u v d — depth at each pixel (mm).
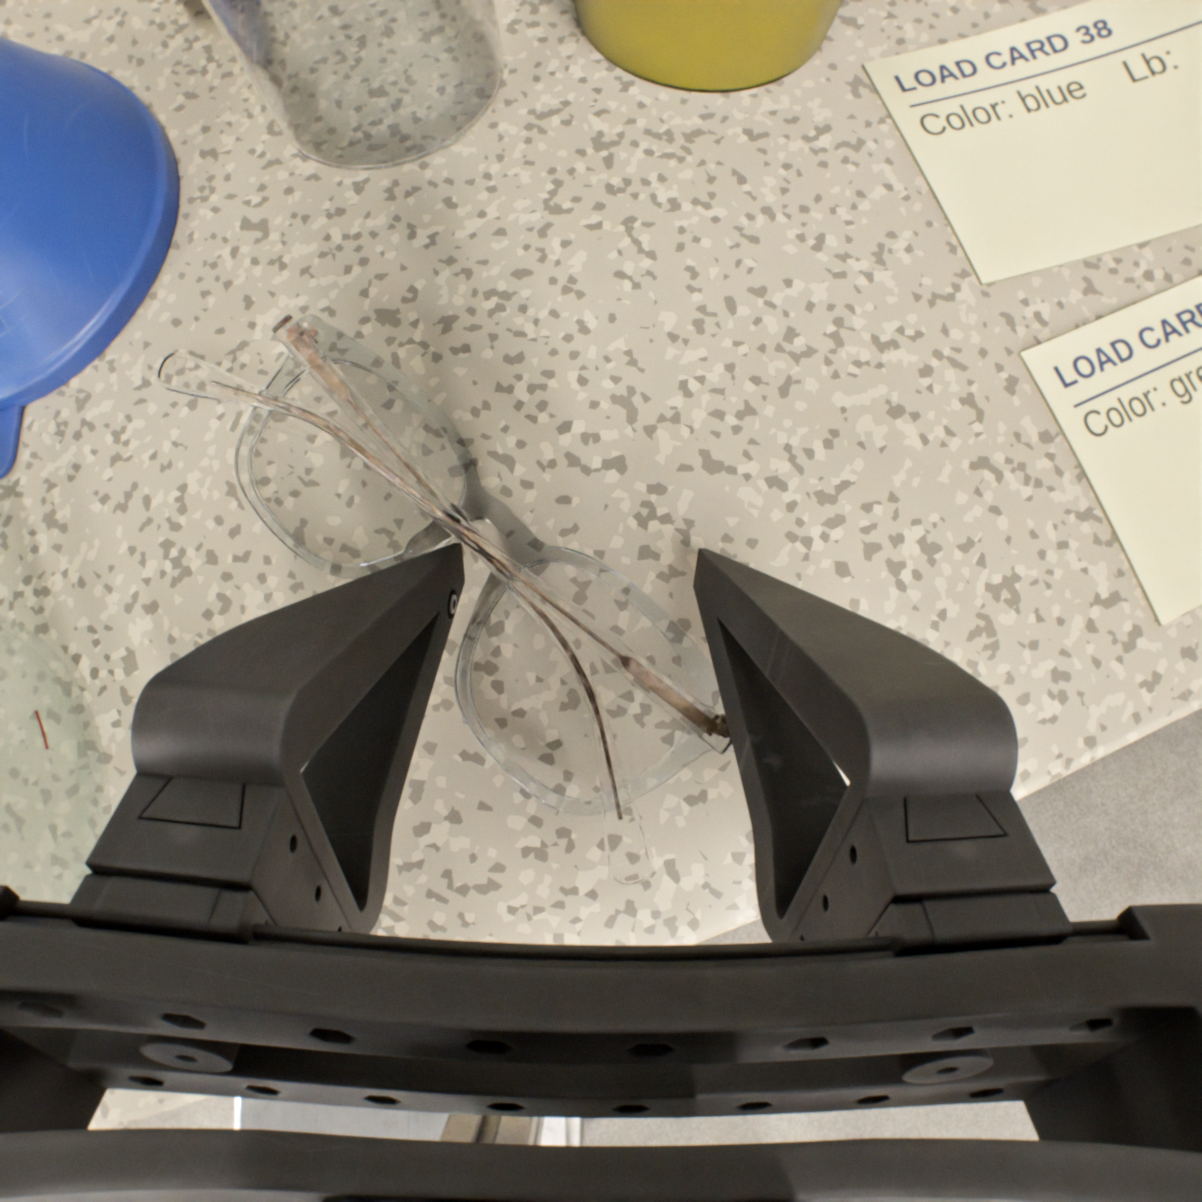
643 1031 55
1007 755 72
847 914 75
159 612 156
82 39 182
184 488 160
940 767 72
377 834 104
